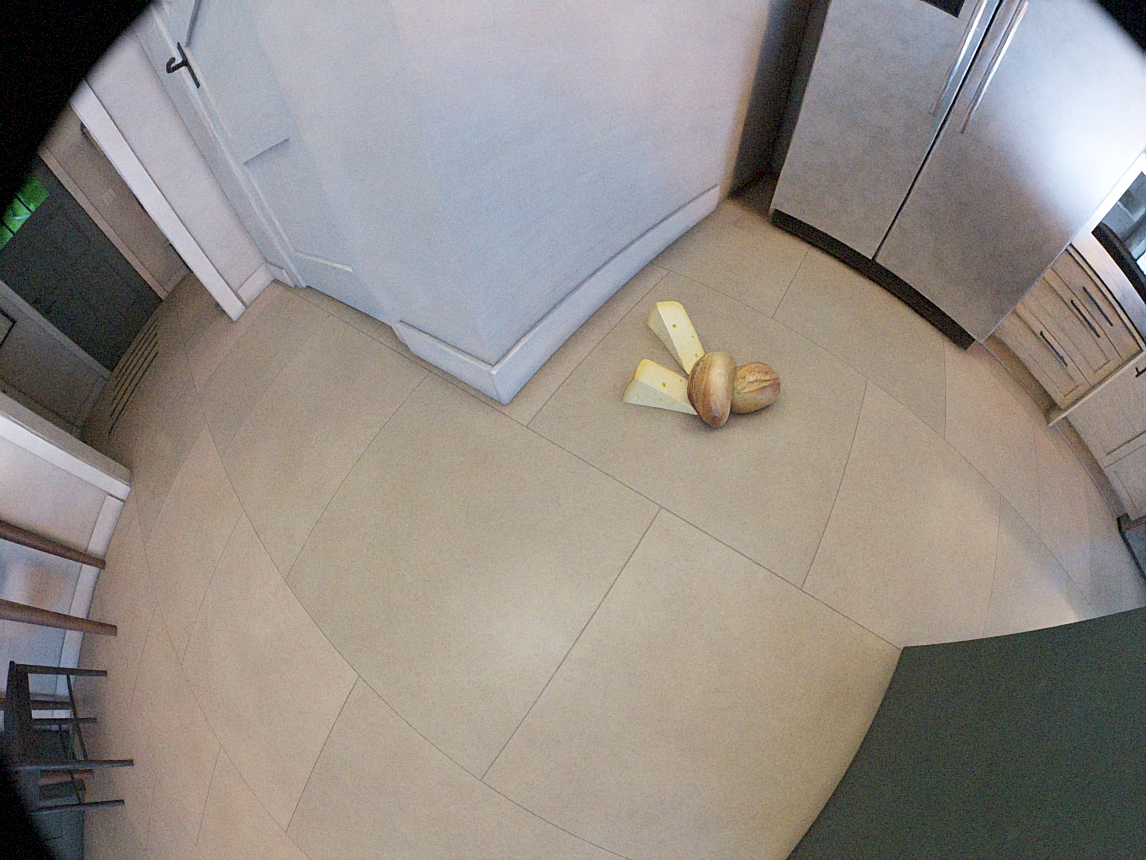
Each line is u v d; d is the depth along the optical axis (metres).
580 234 0.625
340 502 0.661
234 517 0.625
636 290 0.888
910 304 0.975
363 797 0.443
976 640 0.397
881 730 0.499
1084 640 0.178
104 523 0.468
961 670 0.395
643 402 0.752
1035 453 0.818
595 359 0.799
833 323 0.899
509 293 0.569
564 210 0.537
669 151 0.647
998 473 0.765
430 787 0.477
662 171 0.690
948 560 0.665
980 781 0.222
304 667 0.528
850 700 0.562
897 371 0.857
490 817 0.467
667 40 0.333
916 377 0.859
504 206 0.423
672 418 0.753
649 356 0.807
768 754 0.530
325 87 0.160
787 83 0.817
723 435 0.744
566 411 0.749
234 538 0.606
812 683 0.578
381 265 0.527
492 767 0.508
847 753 0.521
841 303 0.940
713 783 0.512
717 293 0.901
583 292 0.751
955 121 0.337
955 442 0.787
